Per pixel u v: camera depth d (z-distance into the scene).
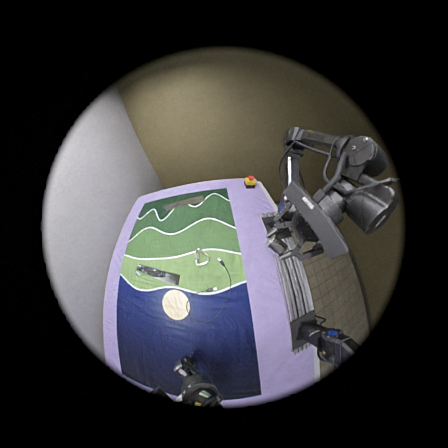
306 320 0.176
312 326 0.138
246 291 0.296
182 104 0.387
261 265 0.346
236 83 0.270
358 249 0.792
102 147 0.225
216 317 0.247
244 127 0.636
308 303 0.214
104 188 0.327
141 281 0.304
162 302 0.266
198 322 0.235
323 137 0.089
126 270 0.323
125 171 0.485
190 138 0.688
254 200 0.543
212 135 0.696
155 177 0.939
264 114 0.502
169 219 0.488
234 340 0.194
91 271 0.209
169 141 0.661
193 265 0.355
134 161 0.560
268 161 0.983
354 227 0.895
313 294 0.819
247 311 0.254
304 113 0.393
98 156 0.222
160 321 0.221
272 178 1.221
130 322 0.189
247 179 0.583
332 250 0.070
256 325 0.222
